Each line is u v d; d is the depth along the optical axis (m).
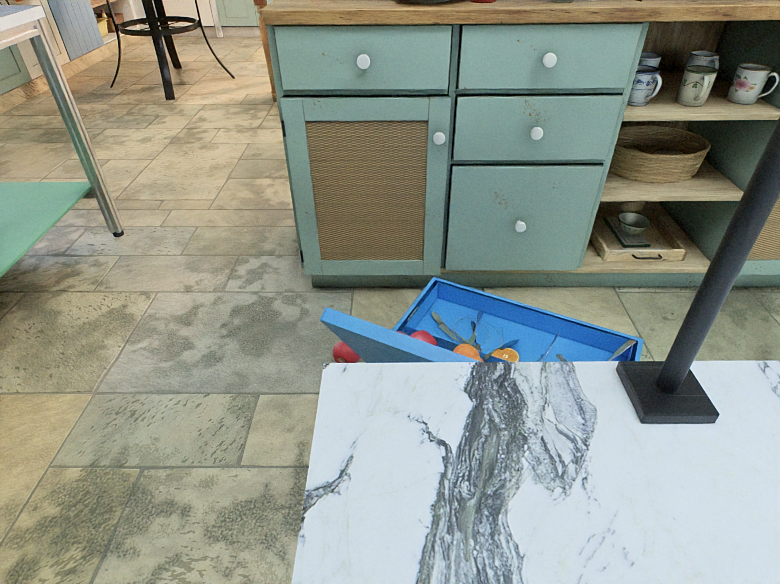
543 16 1.219
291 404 1.395
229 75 4.057
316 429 0.403
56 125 3.160
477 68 1.303
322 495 0.359
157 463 1.252
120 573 1.049
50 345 1.590
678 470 0.373
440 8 1.212
